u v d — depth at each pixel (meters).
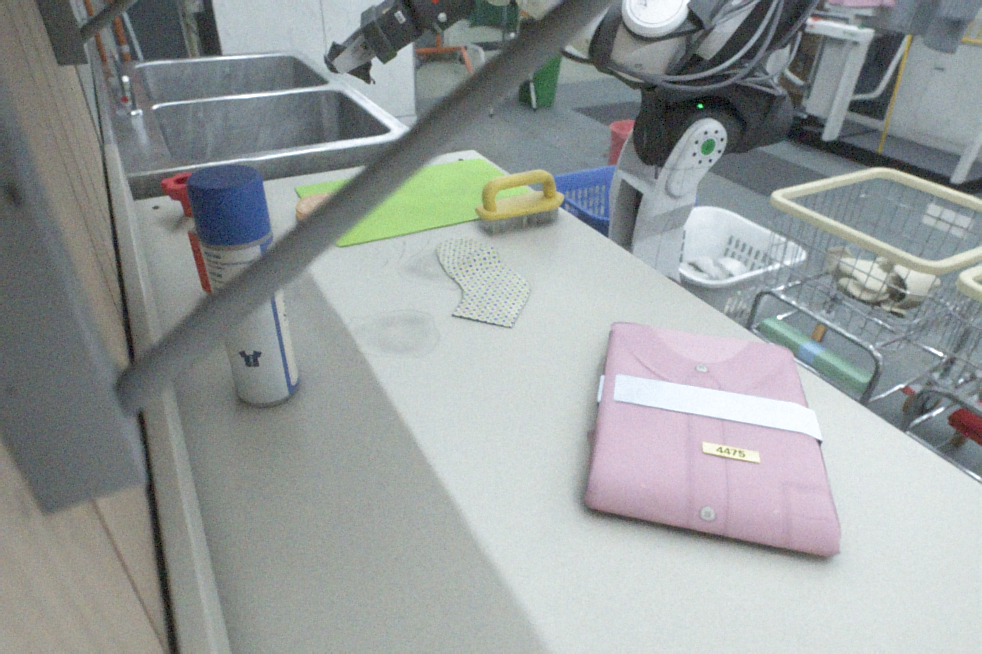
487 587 0.501
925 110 3.998
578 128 4.467
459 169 1.255
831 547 0.519
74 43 0.703
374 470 0.598
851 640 0.474
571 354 0.761
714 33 0.749
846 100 3.959
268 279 0.211
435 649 0.458
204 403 0.669
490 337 0.785
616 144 3.627
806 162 4.016
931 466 0.625
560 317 0.827
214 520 0.546
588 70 6.000
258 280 0.211
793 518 0.529
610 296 0.875
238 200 0.544
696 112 1.101
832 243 3.054
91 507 0.273
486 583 0.504
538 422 0.660
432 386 0.703
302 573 0.506
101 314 0.478
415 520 0.552
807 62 4.963
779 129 1.183
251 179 0.554
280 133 1.677
